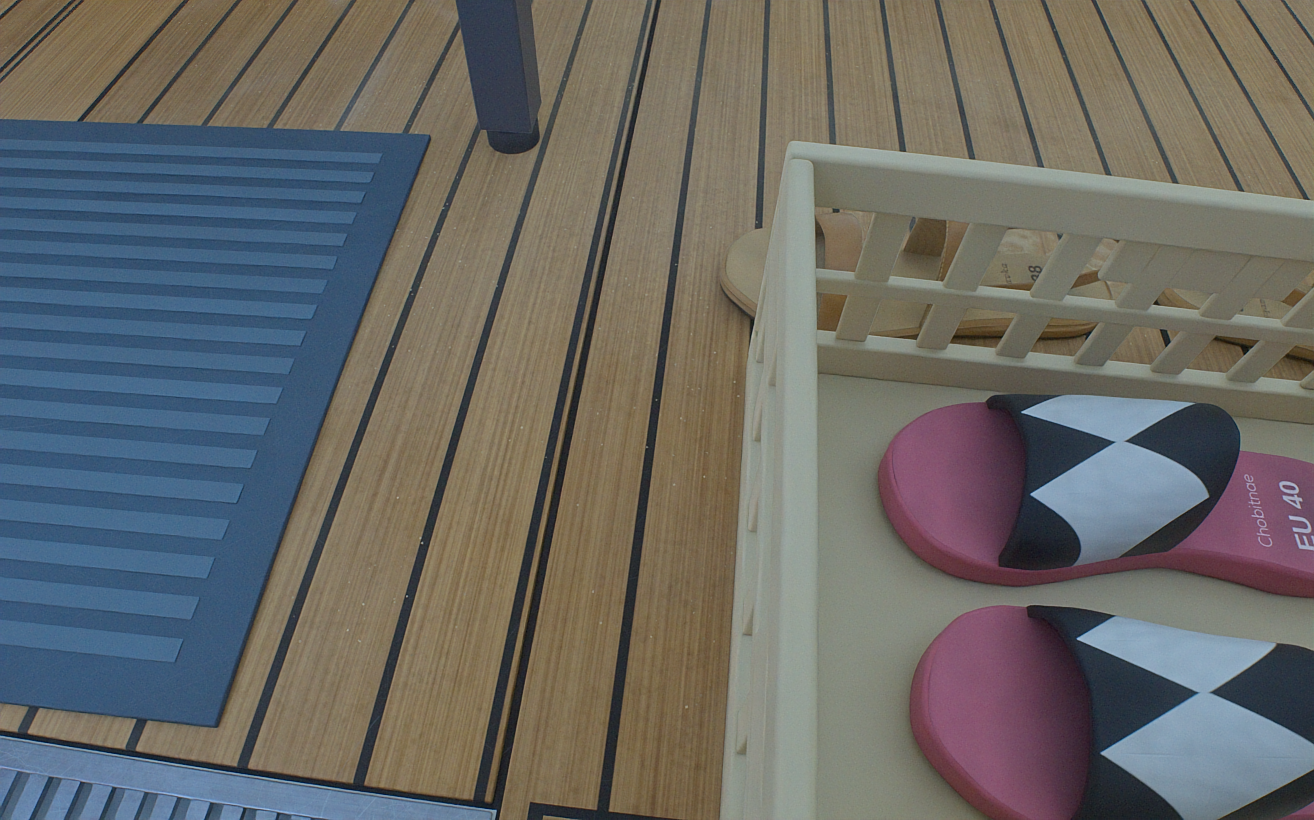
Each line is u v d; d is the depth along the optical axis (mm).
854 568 401
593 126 618
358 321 493
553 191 573
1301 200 339
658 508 430
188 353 473
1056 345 505
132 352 472
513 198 567
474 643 385
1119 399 387
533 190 573
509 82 542
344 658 378
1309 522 391
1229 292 385
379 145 591
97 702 356
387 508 425
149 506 415
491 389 471
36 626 374
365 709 365
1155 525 361
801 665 216
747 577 367
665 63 671
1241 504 398
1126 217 348
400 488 432
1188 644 314
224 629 379
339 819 337
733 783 316
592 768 354
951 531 386
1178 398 453
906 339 452
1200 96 679
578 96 640
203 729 356
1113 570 396
